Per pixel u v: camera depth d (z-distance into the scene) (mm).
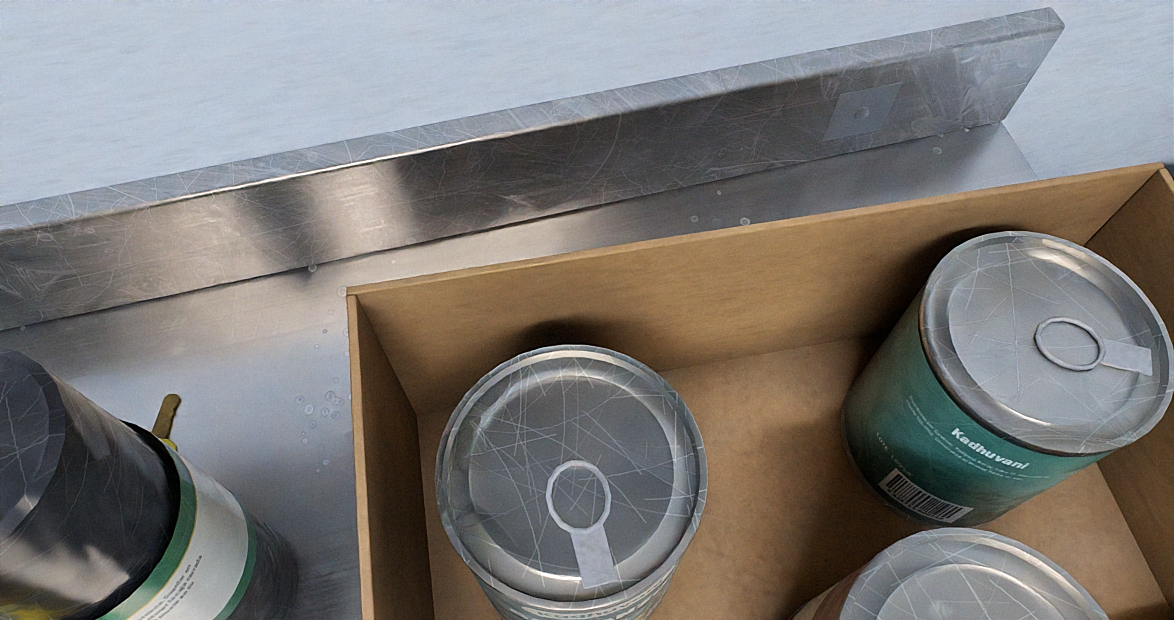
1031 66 487
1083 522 402
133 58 347
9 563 207
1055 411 307
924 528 400
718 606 381
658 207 496
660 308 374
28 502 203
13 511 201
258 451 418
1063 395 310
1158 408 304
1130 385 312
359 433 287
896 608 272
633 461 296
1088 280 334
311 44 365
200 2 333
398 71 391
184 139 393
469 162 429
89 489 222
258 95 382
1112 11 496
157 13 332
